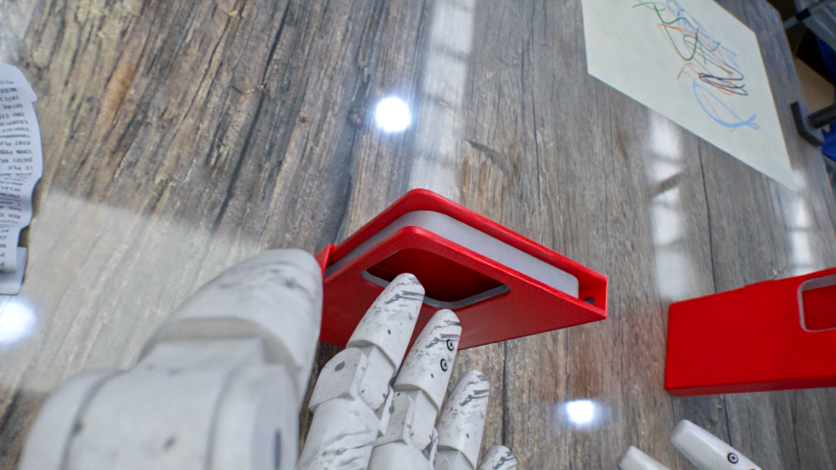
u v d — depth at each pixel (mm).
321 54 350
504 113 429
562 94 481
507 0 485
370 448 102
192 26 306
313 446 96
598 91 516
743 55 757
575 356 382
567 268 177
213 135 291
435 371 135
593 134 486
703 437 171
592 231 439
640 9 626
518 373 349
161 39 294
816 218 705
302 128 323
